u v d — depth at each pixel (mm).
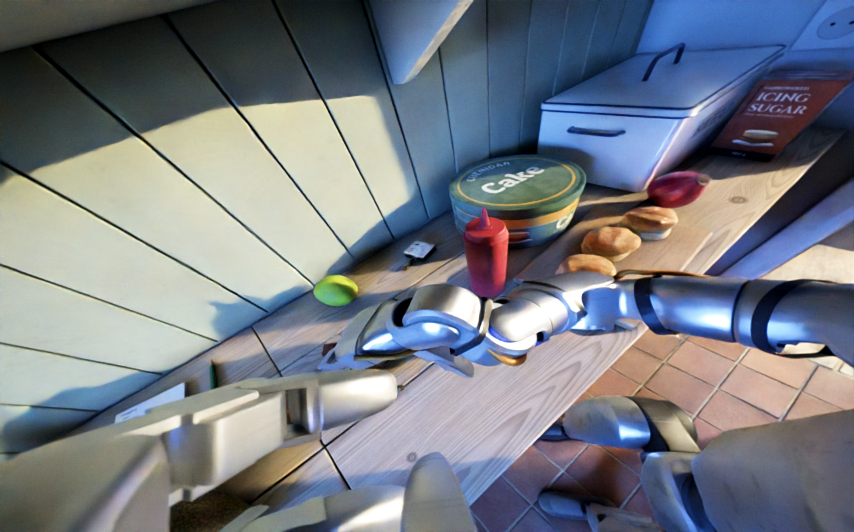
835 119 562
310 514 96
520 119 589
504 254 353
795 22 512
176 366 470
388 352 248
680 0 582
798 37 517
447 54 406
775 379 954
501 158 545
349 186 448
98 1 149
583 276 283
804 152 534
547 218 441
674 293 227
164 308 396
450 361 270
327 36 312
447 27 286
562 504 820
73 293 323
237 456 76
